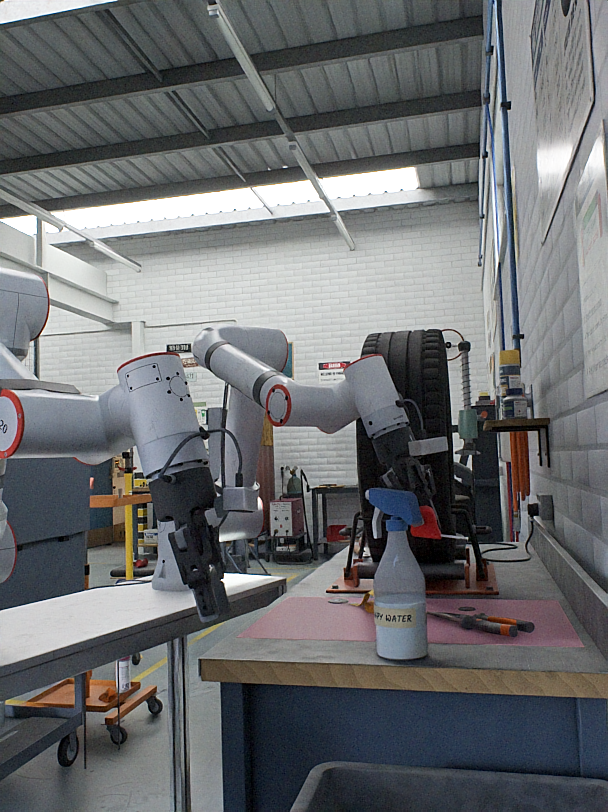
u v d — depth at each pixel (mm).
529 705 1086
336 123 6415
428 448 1216
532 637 1216
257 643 1239
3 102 5993
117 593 1612
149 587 1677
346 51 5308
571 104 1390
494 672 1052
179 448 786
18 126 6521
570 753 1068
